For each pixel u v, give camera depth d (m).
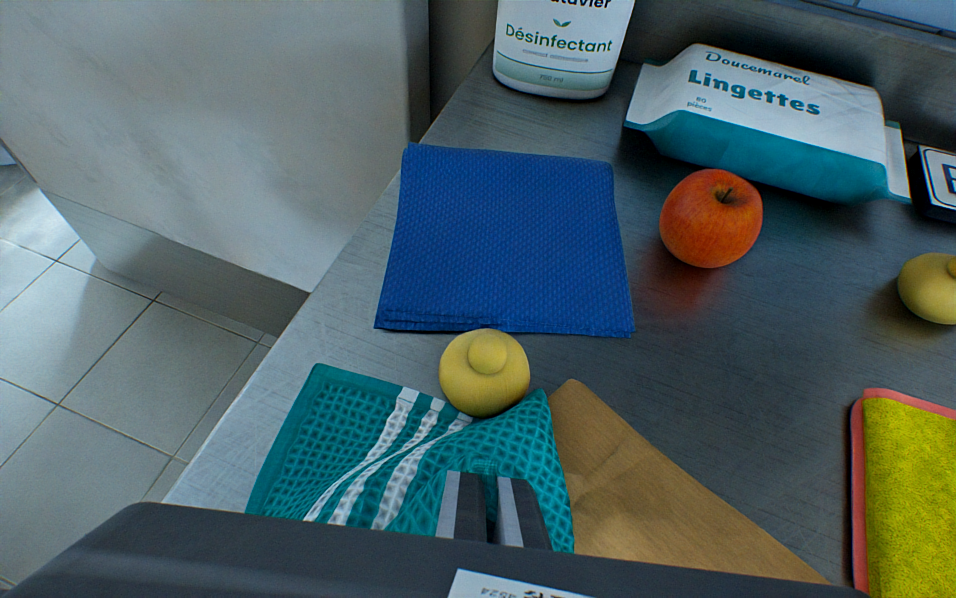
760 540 0.266
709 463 0.299
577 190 0.398
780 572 0.258
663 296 0.361
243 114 0.705
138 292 1.355
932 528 0.271
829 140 0.386
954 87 0.431
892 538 0.268
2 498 1.070
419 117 0.635
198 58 0.656
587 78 0.453
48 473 1.102
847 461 0.305
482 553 0.063
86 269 1.382
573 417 0.300
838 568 0.273
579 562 0.064
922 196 0.425
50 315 1.302
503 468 0.251
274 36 0.586
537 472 0.254
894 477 0.285
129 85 0.748
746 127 0.393
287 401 0.302
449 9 0.572
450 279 0.350
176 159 0.849
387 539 0.064
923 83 0.437
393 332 0.332
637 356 0.334
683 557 0.256
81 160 0.968
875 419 0.307
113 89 0.769
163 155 0.854
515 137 0.442
